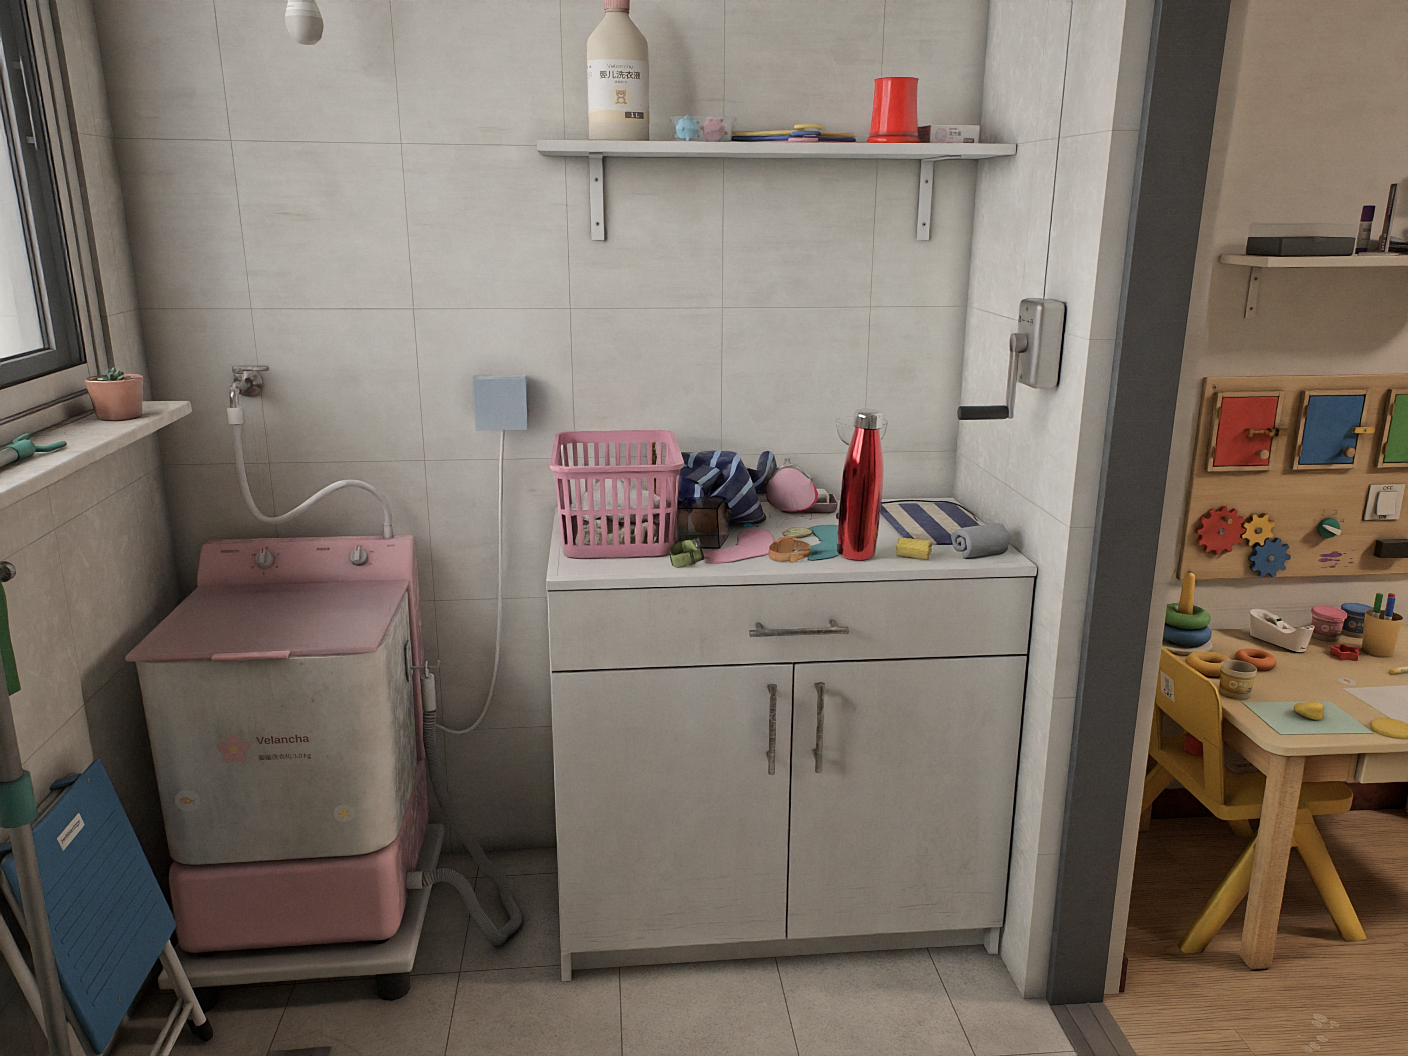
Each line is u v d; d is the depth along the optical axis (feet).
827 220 7.028
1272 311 7.500
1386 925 7.320
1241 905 7.499
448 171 6.718
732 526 6.918
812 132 6.234
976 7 6.761
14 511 5.288
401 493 7.248
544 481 7.322
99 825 5.608
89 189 6.161
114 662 6.306
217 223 6.672
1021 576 6.215
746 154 6.406
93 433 5.575
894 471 7.550
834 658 6.225
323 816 6.179
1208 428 7.640
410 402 7.087
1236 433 7.633
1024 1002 6.572
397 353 6.992
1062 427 5.827
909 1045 6.231
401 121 6.614
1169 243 5.318
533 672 7.701
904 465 7.545
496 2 6.485
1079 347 5.603
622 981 6.721
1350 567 8.057
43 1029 5.070
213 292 6.781
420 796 7.290
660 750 6.278
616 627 6.039
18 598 5.305
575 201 6.841
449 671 7.635
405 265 6.847
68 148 6.006
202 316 6.814
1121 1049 6.210
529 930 7.185
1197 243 5.334
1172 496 5.777
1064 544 5.837
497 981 6.720
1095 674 5.945
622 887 6.506
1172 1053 6.201
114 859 5.660
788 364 7.265
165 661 5.838
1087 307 5.503
